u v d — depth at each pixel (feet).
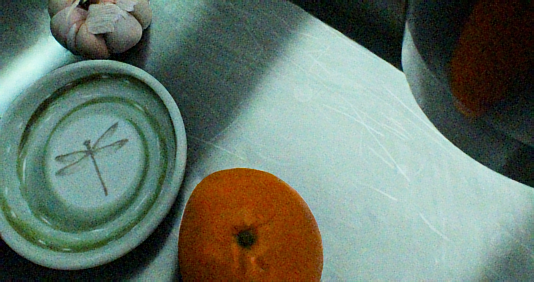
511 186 0.636
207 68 0.779
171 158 0.653
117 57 0.812
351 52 0.760
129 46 0.776
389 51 0.752
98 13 0.743
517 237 0.607
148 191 0.656
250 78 0.760
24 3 0.898
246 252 0.481
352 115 0.709
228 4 0.836
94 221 0.650
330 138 0.696
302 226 0.520
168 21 0.835
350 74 0.741
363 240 0.625
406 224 0.628
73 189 0.680
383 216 0.636
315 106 0.723
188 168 0.702
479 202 0.631
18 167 0.694
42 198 0.675
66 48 0.791
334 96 0.727
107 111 0.732
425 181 0.651
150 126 0.704
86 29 0.746
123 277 0.641
